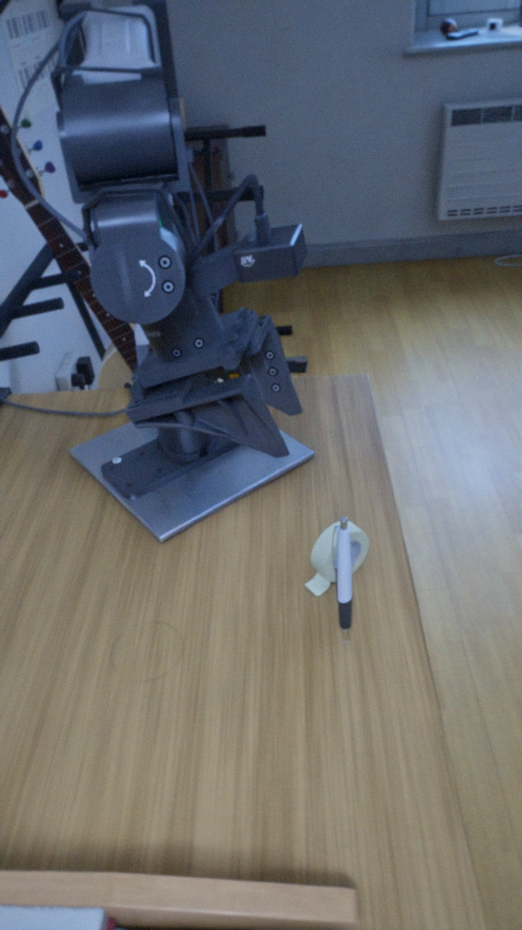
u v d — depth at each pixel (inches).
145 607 25.36
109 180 18.47
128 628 24.64
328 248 121.91
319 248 121.97
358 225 119.91
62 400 37.37
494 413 84.03
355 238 121.30
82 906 15.25
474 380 90.24
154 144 17.56
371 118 109.58
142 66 18.67
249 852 18.36
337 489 29.81
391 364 95.03
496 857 44.79
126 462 31.21
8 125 49.72
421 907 17.04
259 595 25.40
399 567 25.98
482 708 53.20
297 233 18.71
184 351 20.31
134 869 18.23
